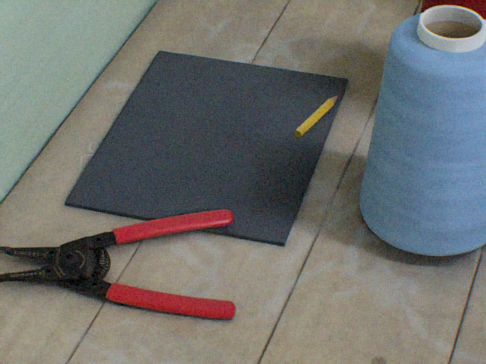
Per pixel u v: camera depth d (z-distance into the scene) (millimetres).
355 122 988
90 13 1018
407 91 781
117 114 1003
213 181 925
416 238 834
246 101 1007
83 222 896
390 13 1122
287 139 965
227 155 950
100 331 808
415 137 793
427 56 769
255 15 1123
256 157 947
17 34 898
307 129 969
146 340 800
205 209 899
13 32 891
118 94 1026
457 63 763
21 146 943
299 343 796
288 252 866
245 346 795
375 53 1069
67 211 906
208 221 878
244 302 827
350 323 809
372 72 1045
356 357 785
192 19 1119
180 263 859
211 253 867
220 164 941
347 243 872
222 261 860
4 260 864
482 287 833
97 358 788
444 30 811
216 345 796
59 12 960
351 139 970
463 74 760
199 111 997
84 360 787
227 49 1078
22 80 922
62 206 911
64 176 940
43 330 809
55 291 839
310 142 961
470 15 794
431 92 770
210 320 814
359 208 903
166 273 851
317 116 979
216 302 816
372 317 813
